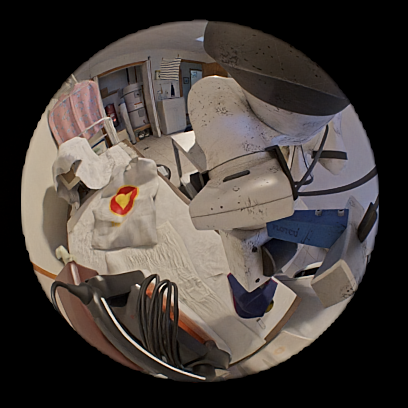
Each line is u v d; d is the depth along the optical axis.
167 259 0.215
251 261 0.095
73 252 0.182
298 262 0.744
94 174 0.336
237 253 0.105
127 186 0.336
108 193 0.317
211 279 0.193
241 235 0.103
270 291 0.146
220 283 0.186
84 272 0.119
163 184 0.344
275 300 0.143
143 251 0.221
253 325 0.114
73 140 0.247
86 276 0.117
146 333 0.058
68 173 0.208
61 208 0.288
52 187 0.221
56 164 0.132
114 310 0.078
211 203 0.061
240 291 0.159
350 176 0.262
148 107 1.732
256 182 0.051
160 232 0.249
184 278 0.190
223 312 0.144
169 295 0.113
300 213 0.068
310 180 0.232
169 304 0.101
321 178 0.590
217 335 0.100
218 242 0.238
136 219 0.240
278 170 0.052
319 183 0.630
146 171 0.345
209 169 0.115
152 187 0.316
